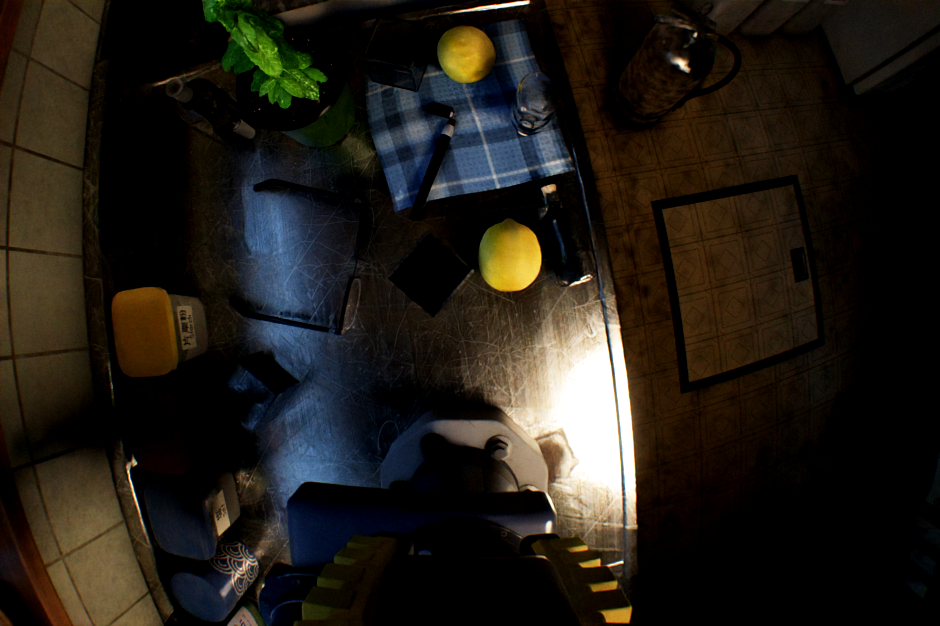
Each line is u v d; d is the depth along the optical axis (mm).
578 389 403
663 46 859
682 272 1141
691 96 1040
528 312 422
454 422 368
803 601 814
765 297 1090
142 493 353
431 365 424
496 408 406
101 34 439
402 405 420
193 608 314
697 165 1186
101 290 382
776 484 970
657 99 1002
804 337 1047
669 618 924
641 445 1071
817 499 922
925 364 916
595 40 1290
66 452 298
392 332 434
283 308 451
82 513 286
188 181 490
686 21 805
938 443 534
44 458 270
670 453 1053
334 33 496
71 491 285
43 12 342
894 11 776
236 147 490
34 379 290
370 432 419
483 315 427
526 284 384
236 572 360
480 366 418
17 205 308
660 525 1011
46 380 303
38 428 276
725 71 1222
